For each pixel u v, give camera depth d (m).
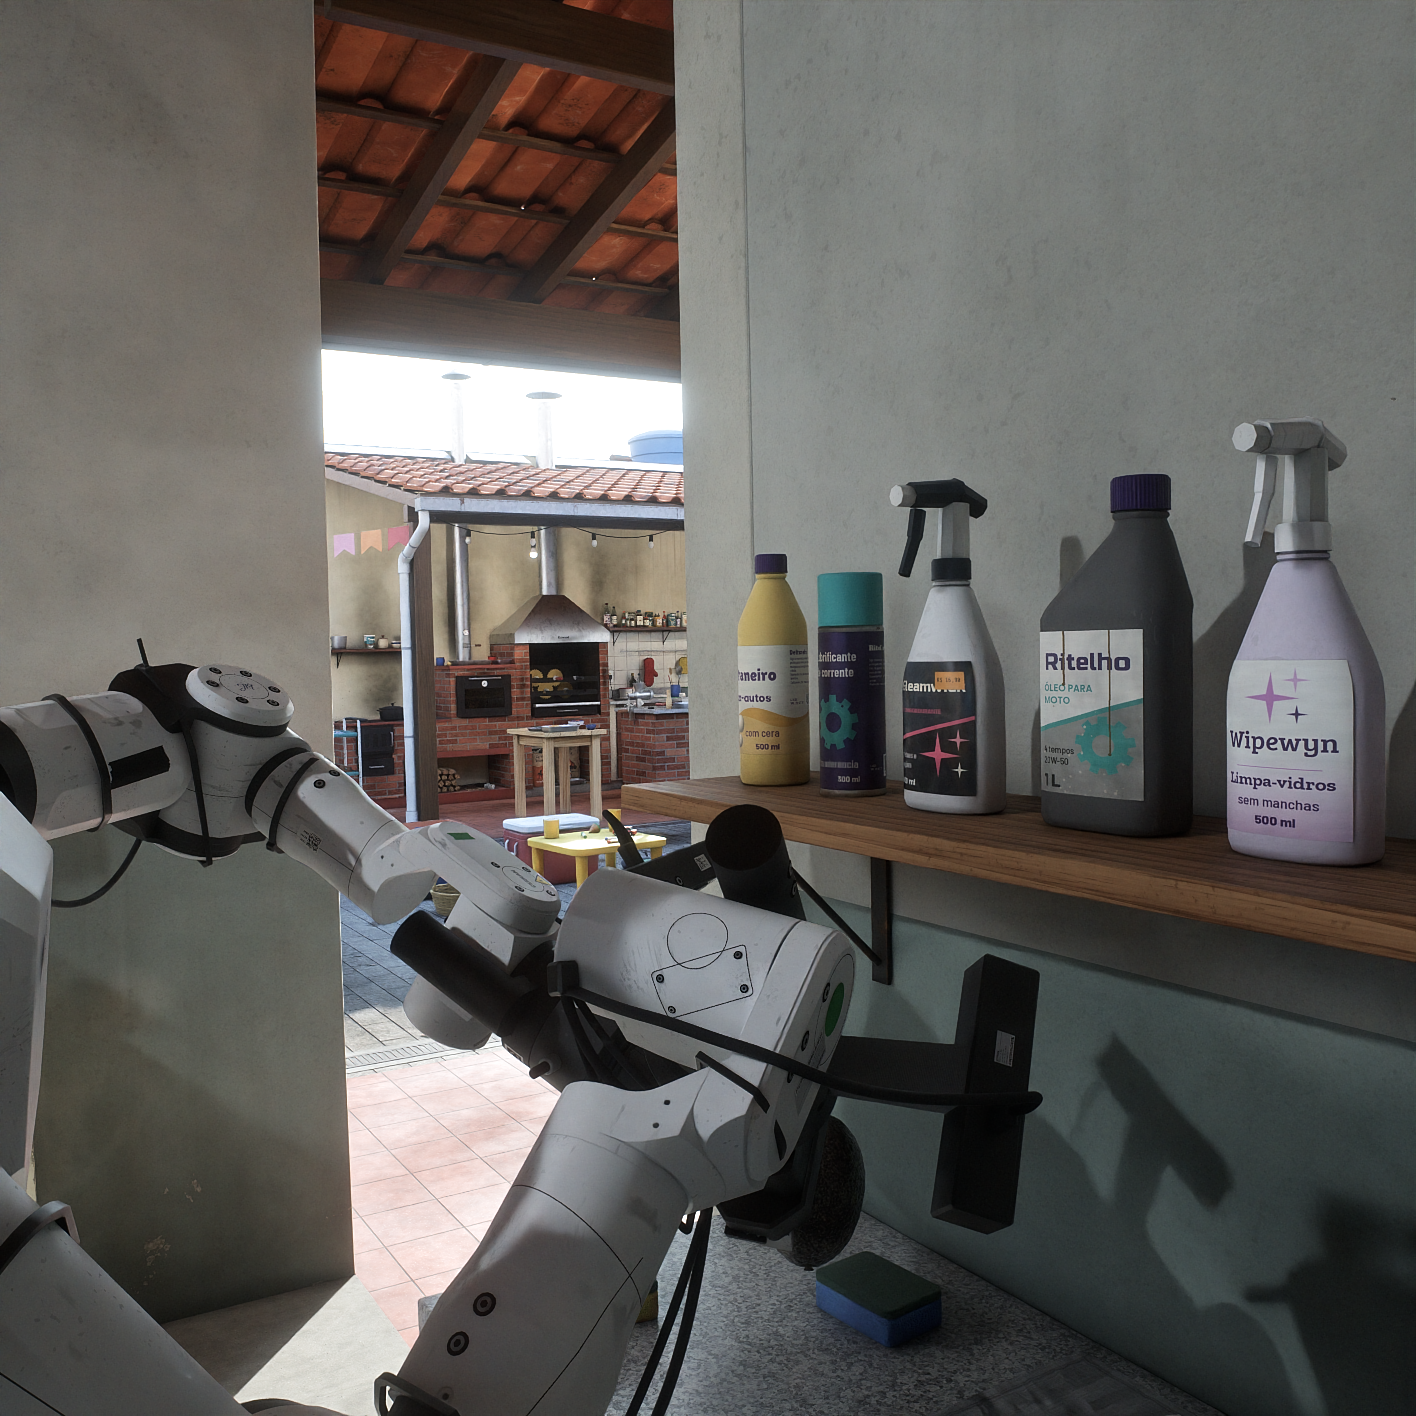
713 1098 0.497
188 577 2.739
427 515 9.335
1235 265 0.907
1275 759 0.739
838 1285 1.094
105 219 2.633
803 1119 0.545
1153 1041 0.998
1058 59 1.036
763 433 1.416
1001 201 1.098
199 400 2.740
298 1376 2.537
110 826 2.672
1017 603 1.103
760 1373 1.018
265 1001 2.844
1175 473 0.959
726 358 1.473
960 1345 1.052
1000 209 1.099
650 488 11.179
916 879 1.230
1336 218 0.841
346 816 0.929
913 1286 1.088
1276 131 0.874
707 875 0.858
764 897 0.587
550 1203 0.476
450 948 0.840
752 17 1.400
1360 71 0.821
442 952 0.837
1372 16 0.812
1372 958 0.842
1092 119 1.010
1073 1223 1.075
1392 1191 0.835
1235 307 0.909
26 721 0.808
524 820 8.038
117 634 2.669
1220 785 0.937
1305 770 0.725
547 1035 0.833
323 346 4.595
